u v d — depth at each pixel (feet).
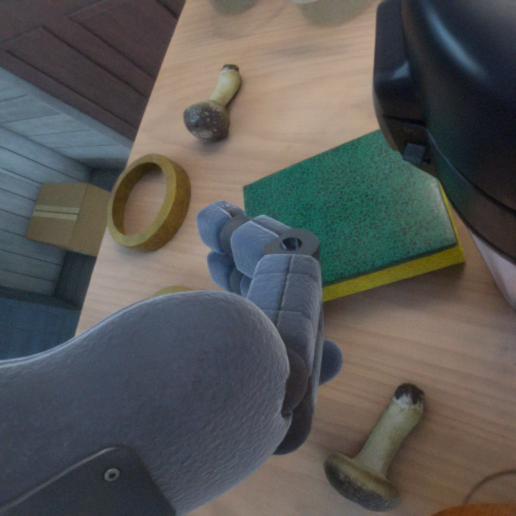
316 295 0.379
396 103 0.228
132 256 1.085
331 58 0.898
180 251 0.997
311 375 0.379
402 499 0.621
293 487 0.718
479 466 0.577
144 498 0.250
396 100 0.225
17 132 5.581
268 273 0.392
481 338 0.619
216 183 0.988
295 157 0.886
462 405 0.611
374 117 0.808
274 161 0.913
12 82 3.858
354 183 0.681
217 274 0.537
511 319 0.603
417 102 0.218
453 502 0.582
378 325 0.711
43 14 2.694
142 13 2.464
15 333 4.824
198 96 1.101
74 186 5.339
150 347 0.238
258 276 0.389
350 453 0.682
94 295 1.134
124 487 0.236
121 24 2.633
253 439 0.293
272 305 0.356
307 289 0.369
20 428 0.209
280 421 0.311
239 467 0.303
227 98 0.987
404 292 0.701
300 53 0.949
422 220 0.605
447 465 0.600
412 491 0.616
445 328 0.652
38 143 5.920
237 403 0.265
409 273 0.666
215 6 1.169
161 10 2.364
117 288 1.088
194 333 0.248
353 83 0.852
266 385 0.279
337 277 0.654
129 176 1.123
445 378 0.634
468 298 0.644
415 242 0.603
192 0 1.240
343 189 0.688
